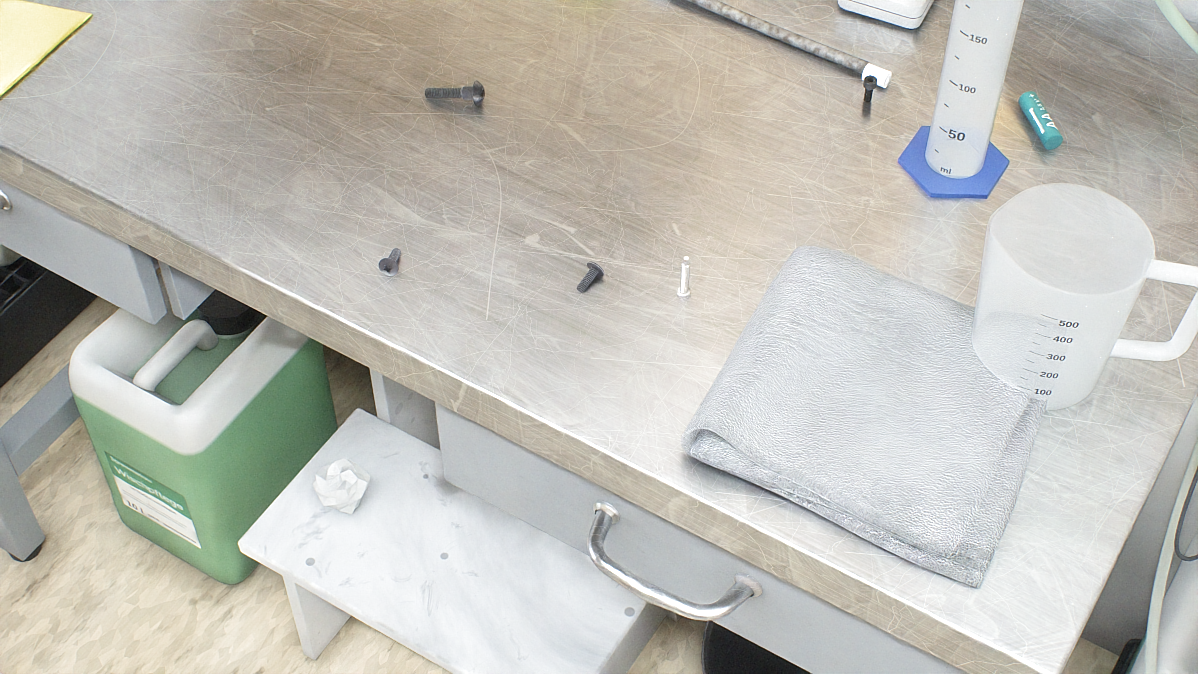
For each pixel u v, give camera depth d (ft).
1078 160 3.956
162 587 6.528
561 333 3.605
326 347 7.308
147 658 6.329
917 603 3.183
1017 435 3.389
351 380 7.192
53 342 7.317
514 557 5.667
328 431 6.618
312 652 6.283
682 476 3.368
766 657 5.990
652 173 3.918
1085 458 3.402
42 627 6.410
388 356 3.620
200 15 4.276
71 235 4.305
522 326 3.617
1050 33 4.251
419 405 6.193
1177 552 4.764
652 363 3.554
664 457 3.398
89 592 6.511
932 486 3.294
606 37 4.228
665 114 4.047
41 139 3.982
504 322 3.624
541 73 4.139
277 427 6.242
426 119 4.031
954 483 3.299
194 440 5.801
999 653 3.125
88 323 7.387
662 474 3.371
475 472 3.981
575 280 3.703
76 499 6.789
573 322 3.625
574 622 5.508
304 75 4.131
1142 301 3.674
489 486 3.990
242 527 6.326
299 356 6.161
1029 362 3.475
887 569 3.231
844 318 3.565
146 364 5.914
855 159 3.952
